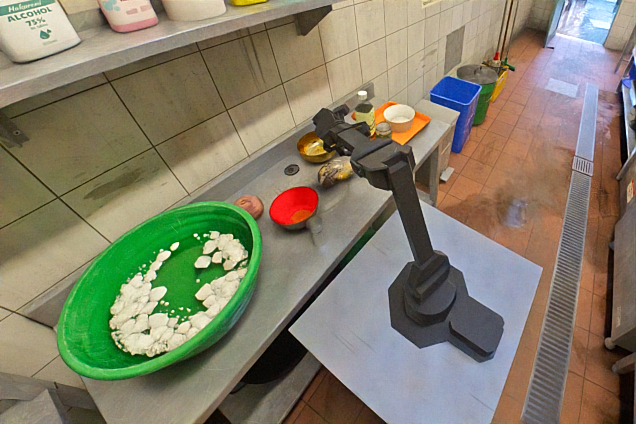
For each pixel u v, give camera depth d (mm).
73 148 518
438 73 2169
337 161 1002
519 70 3534
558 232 1685
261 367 898
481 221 1705
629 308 1082
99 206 587
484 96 2307
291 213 844
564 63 3873
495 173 2045
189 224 692
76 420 627
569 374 1110
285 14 686
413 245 546
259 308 637
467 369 572
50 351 550
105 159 576
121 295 547
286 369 886
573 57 4099
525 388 1064
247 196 796
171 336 507
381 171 491
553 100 2996
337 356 568
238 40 777
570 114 2798
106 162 579
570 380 1093
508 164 2134
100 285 532
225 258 651
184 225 686
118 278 571
